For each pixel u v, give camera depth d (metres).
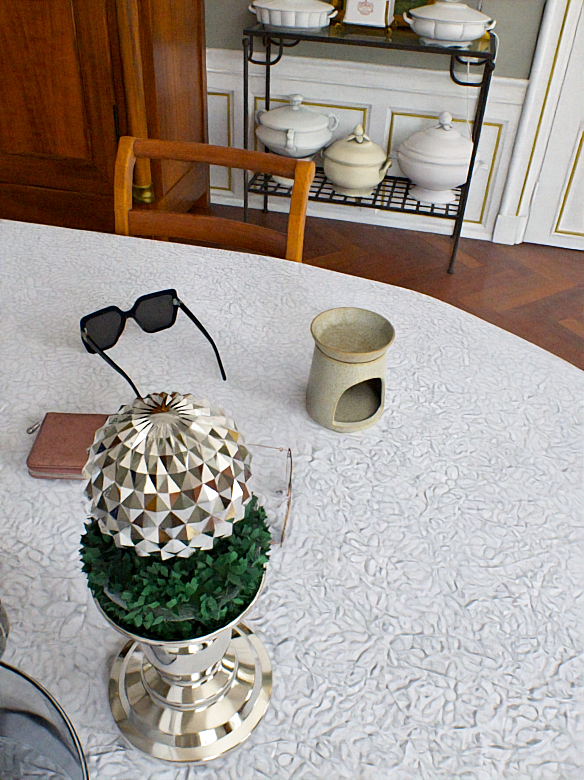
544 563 0.695
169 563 0.420
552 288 2.656
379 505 0.750
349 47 2.651
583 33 2.439
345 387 0.802
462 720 0.564
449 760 0.538
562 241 2.918
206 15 2.697
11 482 0.754
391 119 2.771
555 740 0.553
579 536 0.725
